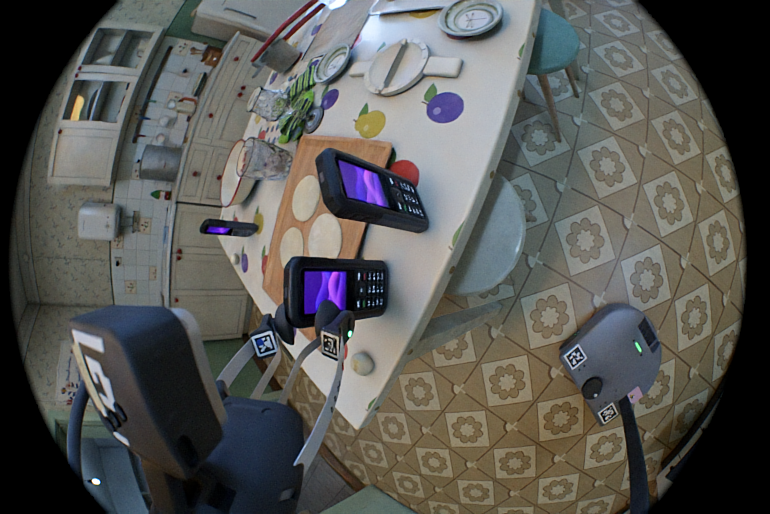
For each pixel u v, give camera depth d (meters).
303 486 1.877
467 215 0.259
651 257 0.535
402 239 0.308
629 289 0.598
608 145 0.627
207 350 1.922
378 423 1.298
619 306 0.552
